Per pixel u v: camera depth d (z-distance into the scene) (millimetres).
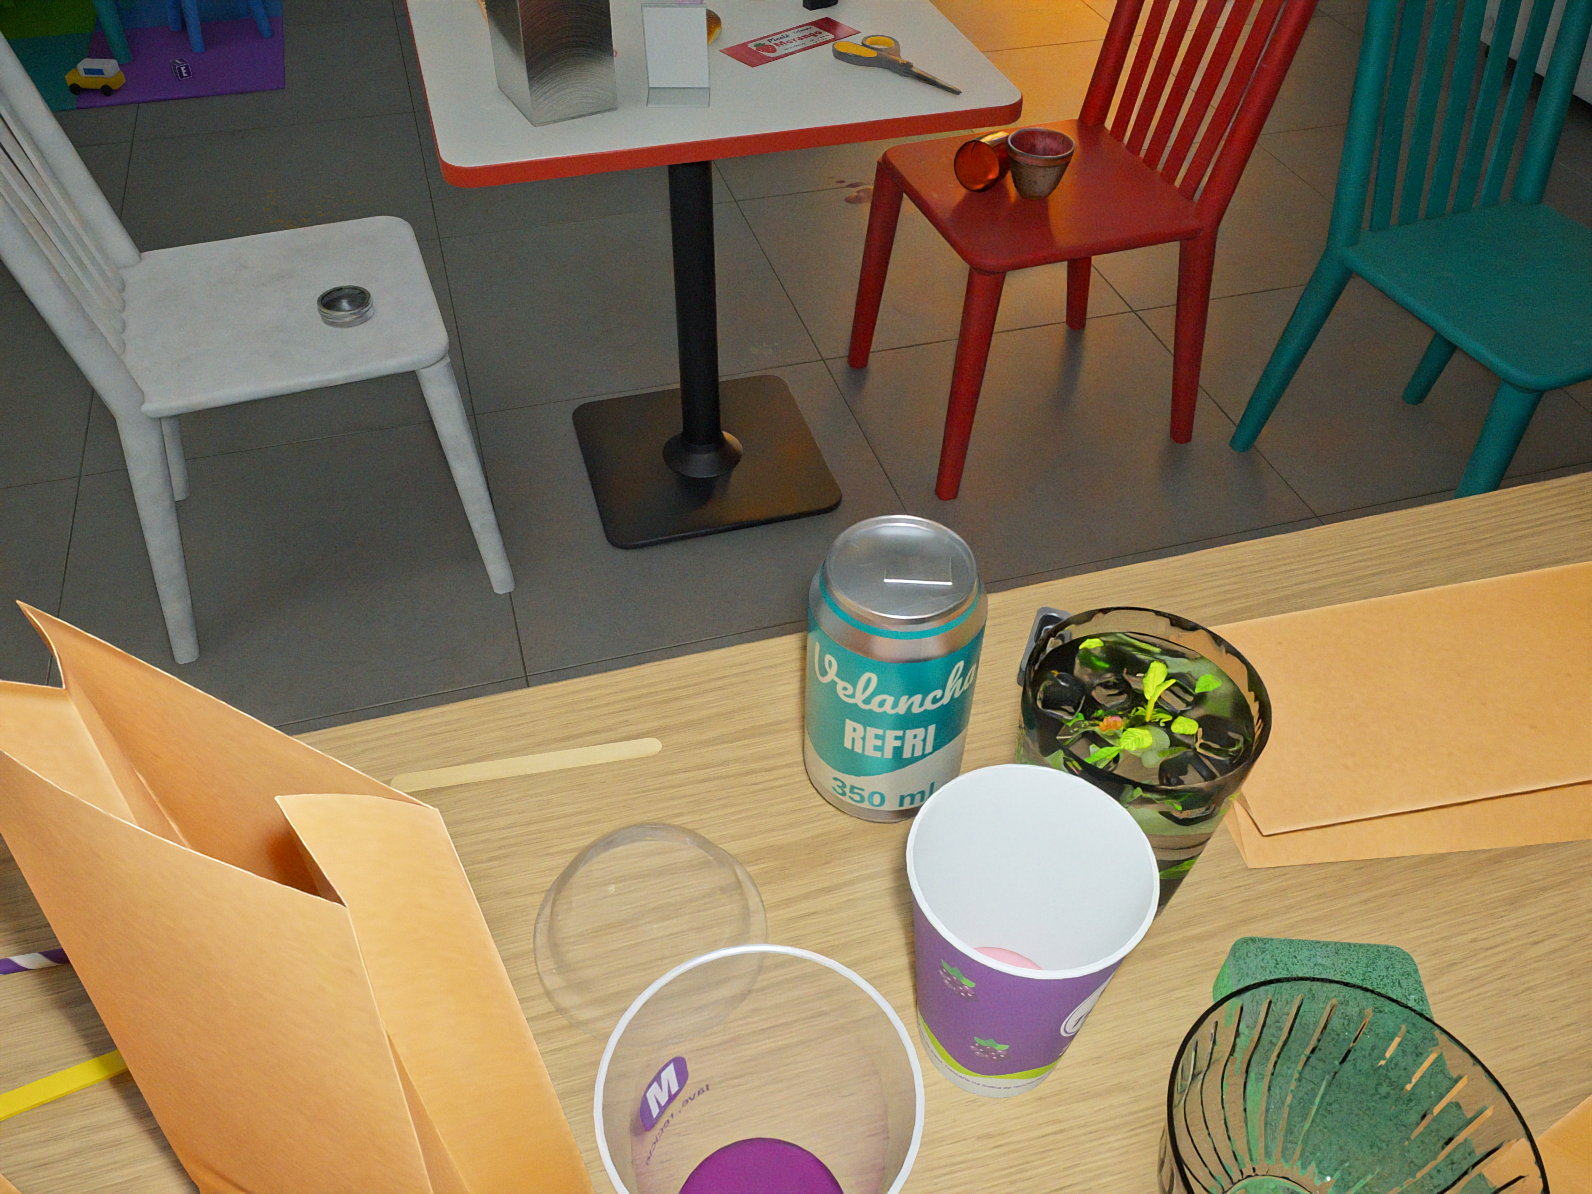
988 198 2016
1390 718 523
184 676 1845
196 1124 335
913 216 2858
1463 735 513
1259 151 3120
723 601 1972
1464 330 1763
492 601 1964
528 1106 321
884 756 484
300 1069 263
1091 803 414
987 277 1886
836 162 3042
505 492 2151
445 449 1786
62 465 2183
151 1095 342
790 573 2020
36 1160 424
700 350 2025
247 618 1930
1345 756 512
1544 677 529
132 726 280
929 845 417
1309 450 2268
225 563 2016
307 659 1872
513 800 532
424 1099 305
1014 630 607
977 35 3621
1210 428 2310
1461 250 1921
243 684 1835
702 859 513
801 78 1576
